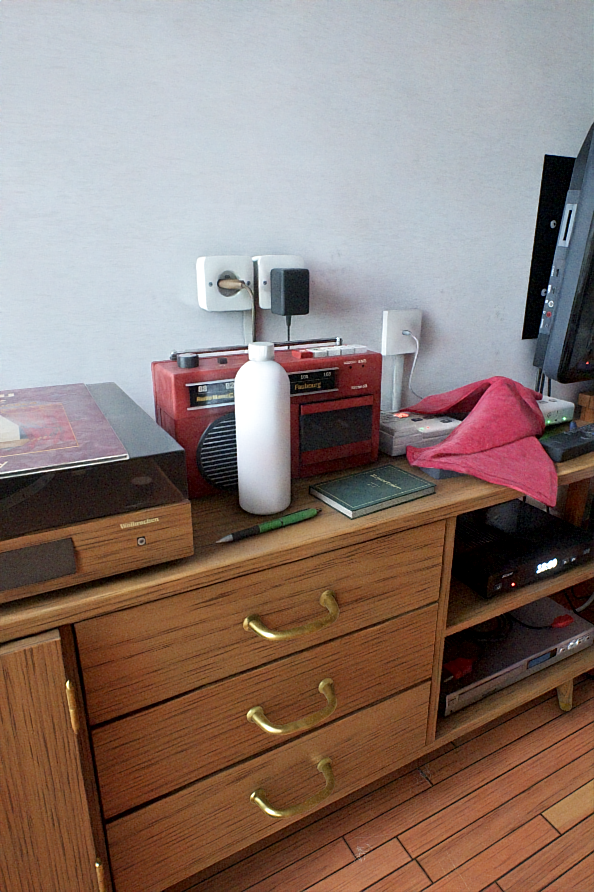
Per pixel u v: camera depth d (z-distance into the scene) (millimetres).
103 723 574
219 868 829
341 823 894
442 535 732
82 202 777
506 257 1175
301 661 676
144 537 539
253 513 676
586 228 1105
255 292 915
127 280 834
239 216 886
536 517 1033
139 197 810
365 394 796
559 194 1193
